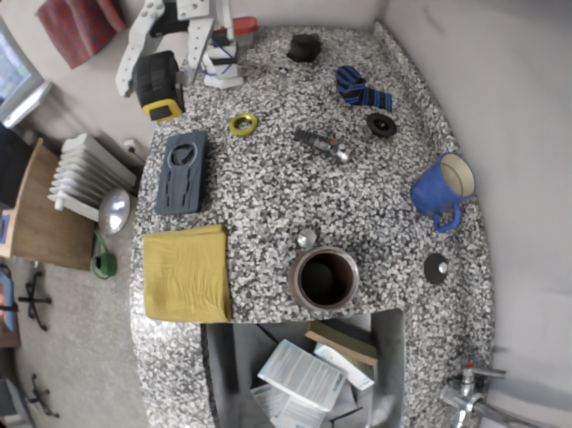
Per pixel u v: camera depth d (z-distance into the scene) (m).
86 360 0.855
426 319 0.284
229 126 0.377
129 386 0.853
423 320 0.284
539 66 0.107
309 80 0.434
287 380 0.310
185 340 0.266
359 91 0.392
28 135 0.588
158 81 0.127
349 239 0.324
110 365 0.884
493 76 0.201
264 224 0.328
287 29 0.521
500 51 0.165
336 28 0.538
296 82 0.430
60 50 0.294
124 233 0.899
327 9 0.477
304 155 0.368
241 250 0.314
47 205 0.717
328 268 0.304
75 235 0.958
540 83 0.117
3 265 0.558
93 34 0.308
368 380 0.341
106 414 0.709
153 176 0.348
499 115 0.215
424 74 0.384
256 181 0.350
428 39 0.326
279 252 0.315
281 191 0.345
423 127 0.407
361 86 0.385
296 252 0.316
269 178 0.352
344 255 0.221
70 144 0.709
